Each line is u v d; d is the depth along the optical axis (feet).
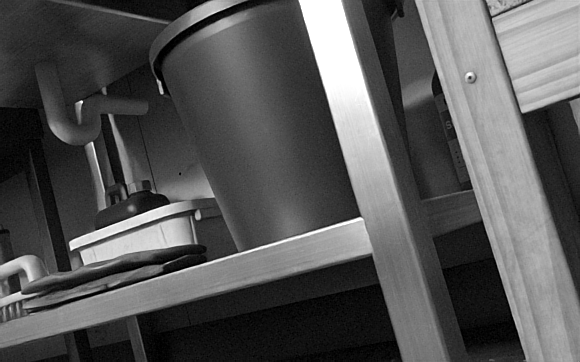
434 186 3.438
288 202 2.125
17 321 2.396
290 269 1.686
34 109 4.659
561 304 1.376
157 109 4.549
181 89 2.297
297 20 2.085
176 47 2.243
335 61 1.570
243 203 2.216
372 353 3.416
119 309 2.073
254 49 2.092
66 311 2.227
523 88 1.403
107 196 4.244
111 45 3.633
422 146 3.461
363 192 1.551
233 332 4.297
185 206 2.989
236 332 4.282
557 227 1.384
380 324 3.677
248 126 2.134
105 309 2.111
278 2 2.079
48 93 3.578
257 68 2.096
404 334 1.515
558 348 1.386
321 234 1.626
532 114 1.497
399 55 3.500
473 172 1.464
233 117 2.153
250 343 4.222
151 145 4.606
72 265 5.199
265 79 2.095
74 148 5.087
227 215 2.337
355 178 1.560
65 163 5.162
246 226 2.241
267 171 2.134
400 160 1.555
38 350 5.535
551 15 1.361
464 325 3.400
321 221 2.110
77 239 3.274
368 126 1.532
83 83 4.112
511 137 1.411
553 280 1.382
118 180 4.825
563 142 3.063
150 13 3.435
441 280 1.548
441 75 1.490
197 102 2.241
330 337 3.872
